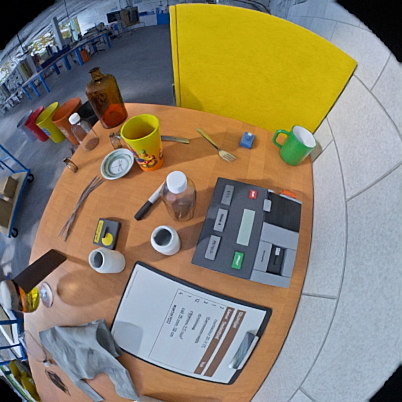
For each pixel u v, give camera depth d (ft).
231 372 0.814
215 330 0.940
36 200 4.330
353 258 0.632
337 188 0.950
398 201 0.333
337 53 0.430
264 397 0.618
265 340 0.911
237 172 1.320
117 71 7.221
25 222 4.044
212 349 0.890
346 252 0.714
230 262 0.959
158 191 1.207
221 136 1.441
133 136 1.114
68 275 1.029
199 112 1.551
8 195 3.439
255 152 1.393
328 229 0.980
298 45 0.595
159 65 7.145
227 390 0.754
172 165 1.331
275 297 1.019
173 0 20.588
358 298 0.472
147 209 1.182
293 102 1.181
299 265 1.088
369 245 0.523
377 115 0.413
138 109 1.583
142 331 0.923
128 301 0.990
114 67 7.590
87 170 1.326
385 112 0.322
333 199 0.987
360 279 0.516
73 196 1.244
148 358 0.850
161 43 9.435
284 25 0.467
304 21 0.922
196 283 1.058
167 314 0.973
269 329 0.940
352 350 0.306
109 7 18.140
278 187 1.287
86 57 9.155
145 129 1.124
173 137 1.412
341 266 0.721
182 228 1.173
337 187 0.951
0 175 4.911
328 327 0.588
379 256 0.423
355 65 0.399
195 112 1.550
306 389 0.376
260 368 0.823
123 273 1.065
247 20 0.553
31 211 4.189
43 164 4.854
